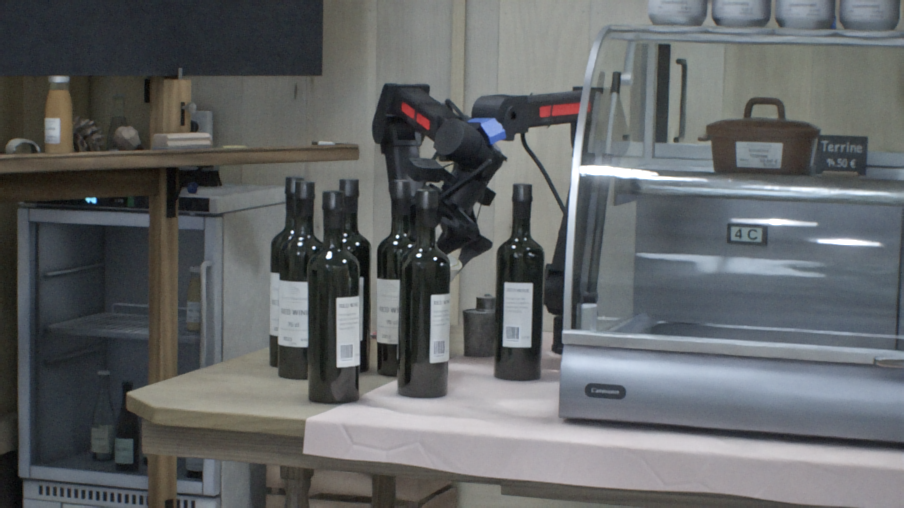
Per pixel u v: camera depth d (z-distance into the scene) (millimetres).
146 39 4606
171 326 4775
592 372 2930
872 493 2704
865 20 2974
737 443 2834
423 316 3120
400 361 3149
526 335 3308
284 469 3336
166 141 4549
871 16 2971
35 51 4398
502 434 2864
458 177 3431
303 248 3262
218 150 4622
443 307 3130
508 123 3422
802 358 2830
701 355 2890
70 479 5348
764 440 2858
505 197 5434
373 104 5520
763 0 3035
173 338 4783
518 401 3132
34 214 5293
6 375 5451
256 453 3069
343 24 5521
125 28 4562
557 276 3600
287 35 4905
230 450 3081
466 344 3563
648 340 2896
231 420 2997
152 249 4751
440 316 3128
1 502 5406
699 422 2884
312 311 3072
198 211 5147
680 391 2889
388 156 3969
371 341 3728
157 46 4631
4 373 5441
